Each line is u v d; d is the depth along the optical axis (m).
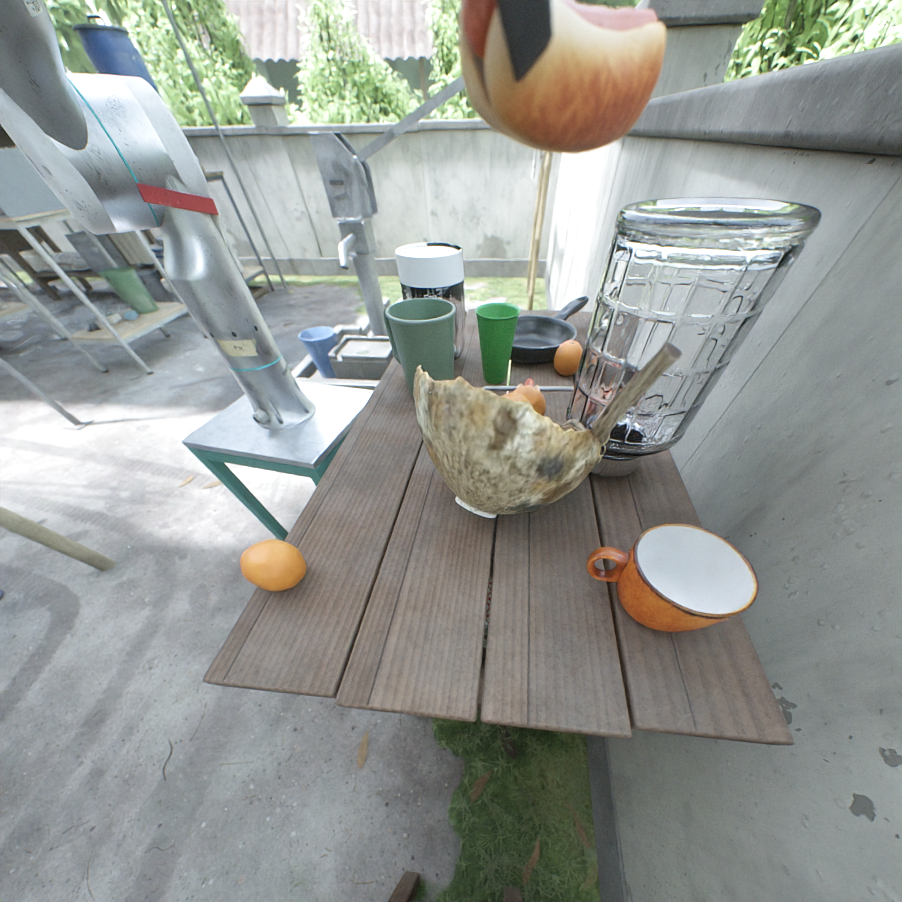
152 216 0.427
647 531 0.257
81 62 9.441
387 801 0.825
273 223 3.479
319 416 0.722
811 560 0.305
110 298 3.425
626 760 0.650
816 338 0.319
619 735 0.238
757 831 0.338
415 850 0.768
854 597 0.266
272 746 0.902
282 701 0.973
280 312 3.080
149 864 0.760
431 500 0.388
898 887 0.224
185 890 0.733
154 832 0.795
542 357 0.580
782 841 0.310
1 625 1.139
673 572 0.298
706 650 0.274
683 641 0.279
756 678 0.259
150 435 1.847
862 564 0.263
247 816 0.811
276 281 3.725
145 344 2.654
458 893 0.724
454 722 0.933
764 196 0.406
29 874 0.753
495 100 0.122
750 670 0.263
